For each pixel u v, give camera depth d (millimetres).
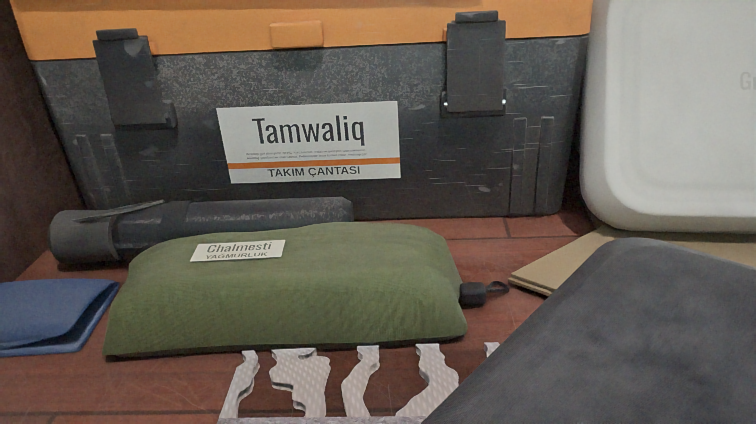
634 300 230
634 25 454
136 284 381
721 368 195
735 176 439
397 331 377
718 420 177
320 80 479
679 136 445
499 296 431
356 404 337
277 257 390
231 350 390
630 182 453
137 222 469
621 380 194
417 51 465
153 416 346
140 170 526
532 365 203
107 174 529
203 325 378
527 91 477
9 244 481
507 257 478
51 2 458
